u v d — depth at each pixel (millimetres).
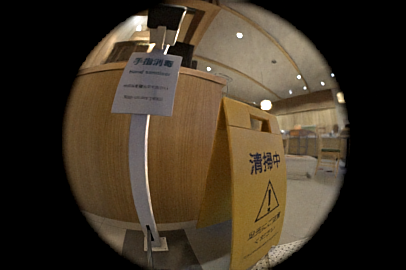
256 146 256
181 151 449
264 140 280
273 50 1624
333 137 1628
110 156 315
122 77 195
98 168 281
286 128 4232
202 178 489
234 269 123
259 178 234
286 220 355
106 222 230
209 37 1661
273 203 238
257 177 232
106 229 189
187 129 460
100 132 292
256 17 818
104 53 359
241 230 175
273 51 1660
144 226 216
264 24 932
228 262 182
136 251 160
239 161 220
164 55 241
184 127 455
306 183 770
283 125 4402
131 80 208
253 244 173
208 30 1432
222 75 3356
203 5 480
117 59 370
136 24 510
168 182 423
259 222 200
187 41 1276
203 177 491
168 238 292
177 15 115
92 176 260
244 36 1468
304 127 3120
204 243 297
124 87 202
